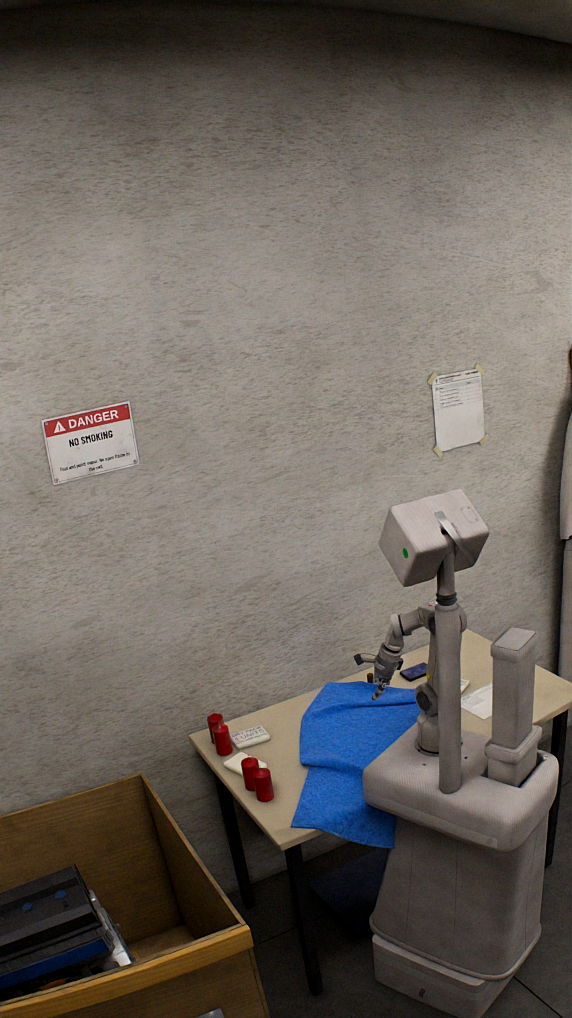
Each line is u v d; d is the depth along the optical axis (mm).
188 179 2034
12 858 2015
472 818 1650
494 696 1681
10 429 1962
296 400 2337
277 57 2062
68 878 1764
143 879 2240
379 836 1952
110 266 1993
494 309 2622
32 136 1809
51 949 1615
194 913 2088
